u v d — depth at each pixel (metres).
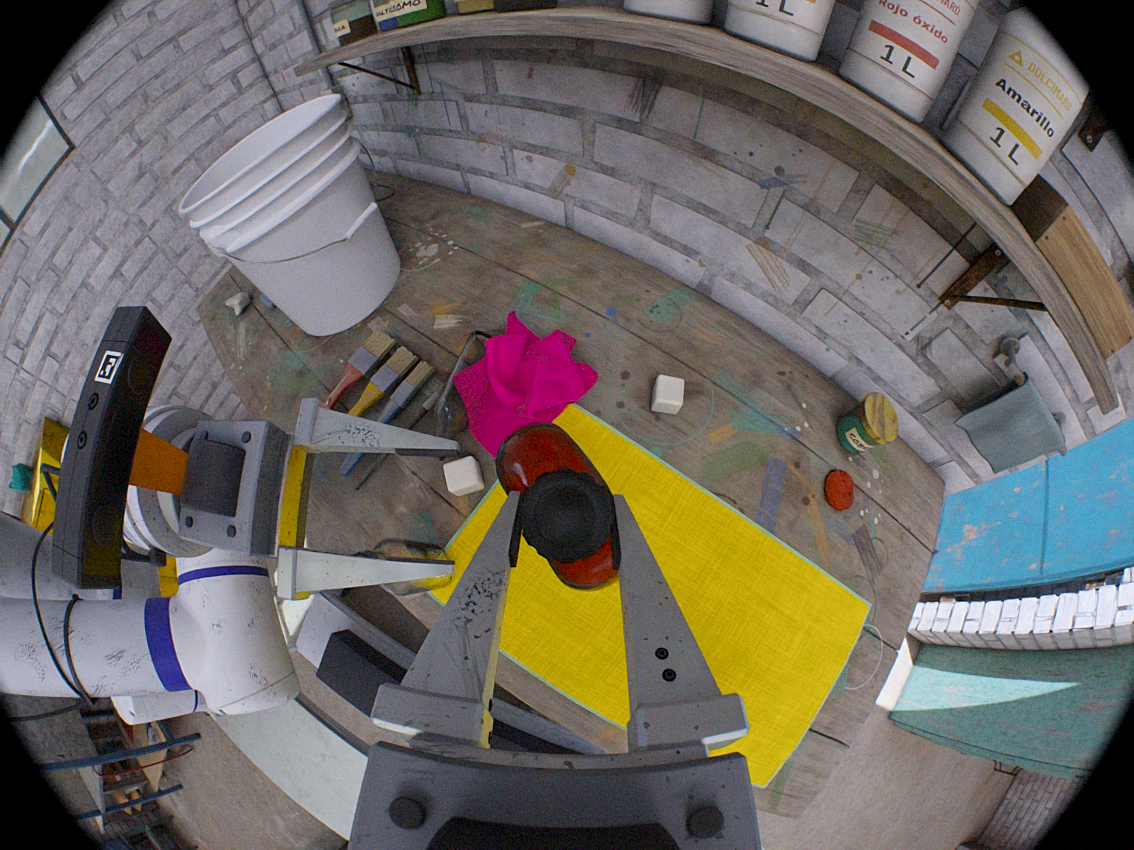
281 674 0.191
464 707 0.062
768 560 0.425
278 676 0.186
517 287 0.592
